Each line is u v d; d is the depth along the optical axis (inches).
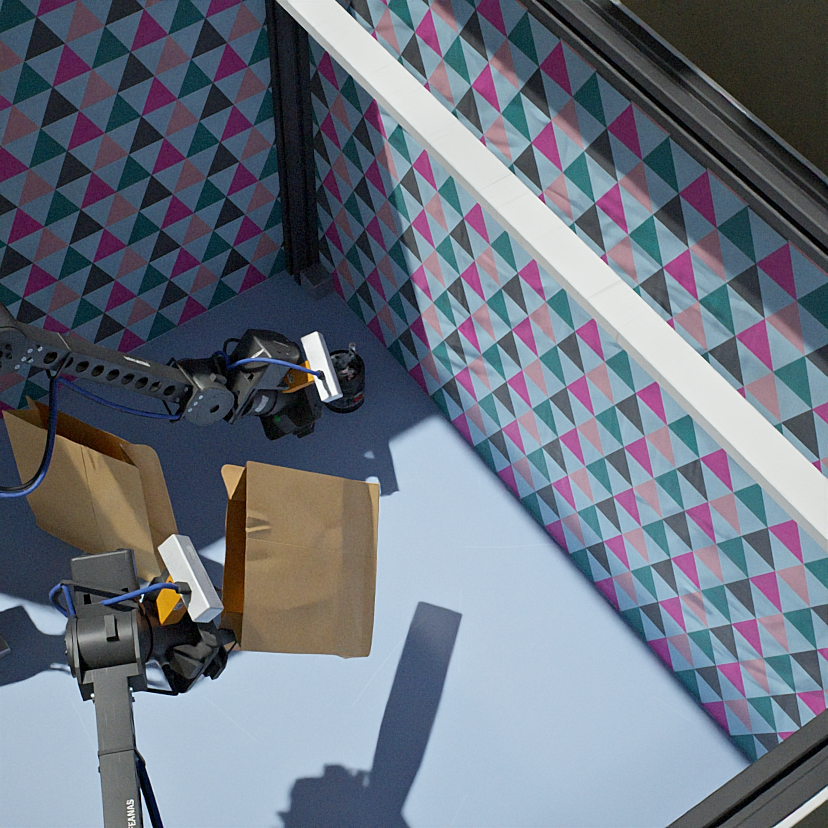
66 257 84.06
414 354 89.85
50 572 84.32
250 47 81.48
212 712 79.66
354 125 81.70
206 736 78.90
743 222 57.19
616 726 79.29
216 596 61.74
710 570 72.22
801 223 51.81
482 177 51.45
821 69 67.36
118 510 79.26
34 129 76.44
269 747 78.57
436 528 86.00
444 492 87.35
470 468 88.28
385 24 73.36
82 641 58.89
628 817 76.53
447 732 79.07
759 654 72.13
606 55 57.21
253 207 90.61
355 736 78.93
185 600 61.50
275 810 76.68
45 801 76.90
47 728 79.12
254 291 95.70
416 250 82.69
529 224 50.26
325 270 94.83
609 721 79.45
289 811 76.65
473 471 88.17
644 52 56.28
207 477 87.87
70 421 78.85
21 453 79.76
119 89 77.99
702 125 53.82
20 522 86.13
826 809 40.92
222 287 94.04
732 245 58.46
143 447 76.31
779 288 57.28
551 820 76.43
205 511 86.58
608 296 48.55
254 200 90.23
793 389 59.62
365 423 90.04
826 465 60.20
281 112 85.50
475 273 78.03
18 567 84.50
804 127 70.11
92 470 77.45
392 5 71.88
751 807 40.06
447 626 82.53
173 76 79.60
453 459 88.63
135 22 75.61
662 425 69.48
